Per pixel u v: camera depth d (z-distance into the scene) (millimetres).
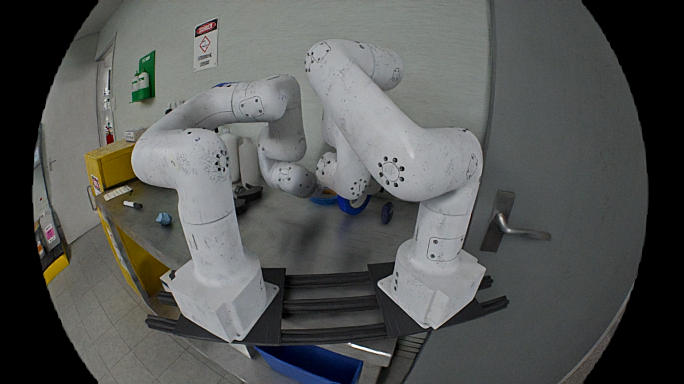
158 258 530
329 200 780
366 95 252
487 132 441
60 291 881
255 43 804
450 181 250
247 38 807
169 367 882
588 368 528
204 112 388
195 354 1020
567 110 331
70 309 816
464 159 258
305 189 630
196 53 916
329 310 394
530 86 352
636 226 277
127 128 1412
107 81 3928
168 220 613
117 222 636
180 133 255
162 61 1025
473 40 556
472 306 364
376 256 550
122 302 1190
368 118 250
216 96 401
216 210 279
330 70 282
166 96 1096
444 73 629
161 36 969
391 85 386
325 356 950
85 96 1526
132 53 1127
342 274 464
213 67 912
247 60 843
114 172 898
